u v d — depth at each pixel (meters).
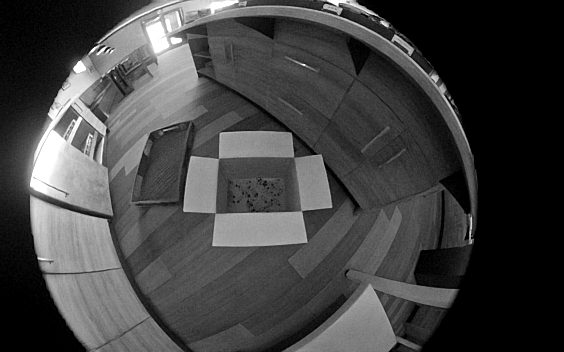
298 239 0.413
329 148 0.578
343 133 0.448
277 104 0.647
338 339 0.314
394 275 0.571
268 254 0.653
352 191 0.609
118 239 0.643
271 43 0.312
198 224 0.687
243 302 0.586
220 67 0.699
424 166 0.176
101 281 0.288
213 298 0.588
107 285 0.313
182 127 0.862
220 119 0.871
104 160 0.802
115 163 0.806
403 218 0.687
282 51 0.327
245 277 0.622
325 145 0.588
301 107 0.535
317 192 0.462
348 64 0.200
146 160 0.761
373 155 0.379
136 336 0.236
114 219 0.679
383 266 0.604
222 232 0.428
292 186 0.578
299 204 0.492
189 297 0.582
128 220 0.682
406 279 0.539
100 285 0.266
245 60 0.504
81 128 0.409
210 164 0.502
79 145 0.498
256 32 0.281
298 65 0.348
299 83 0.428
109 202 0.648
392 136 0.254
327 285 0.601
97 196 0.526
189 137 0.775
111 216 0.624
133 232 0.663
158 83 1.167
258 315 0.564
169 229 0.677
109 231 0.552
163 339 0.360
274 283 0.614
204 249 0.655
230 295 0.595
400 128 0.206
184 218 0.694
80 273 0.177
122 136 0.894
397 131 0.224
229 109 0.901
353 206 0.714
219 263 0.639
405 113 0.156
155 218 0.691
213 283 0.610
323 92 0.378
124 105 1.106
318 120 0.514
